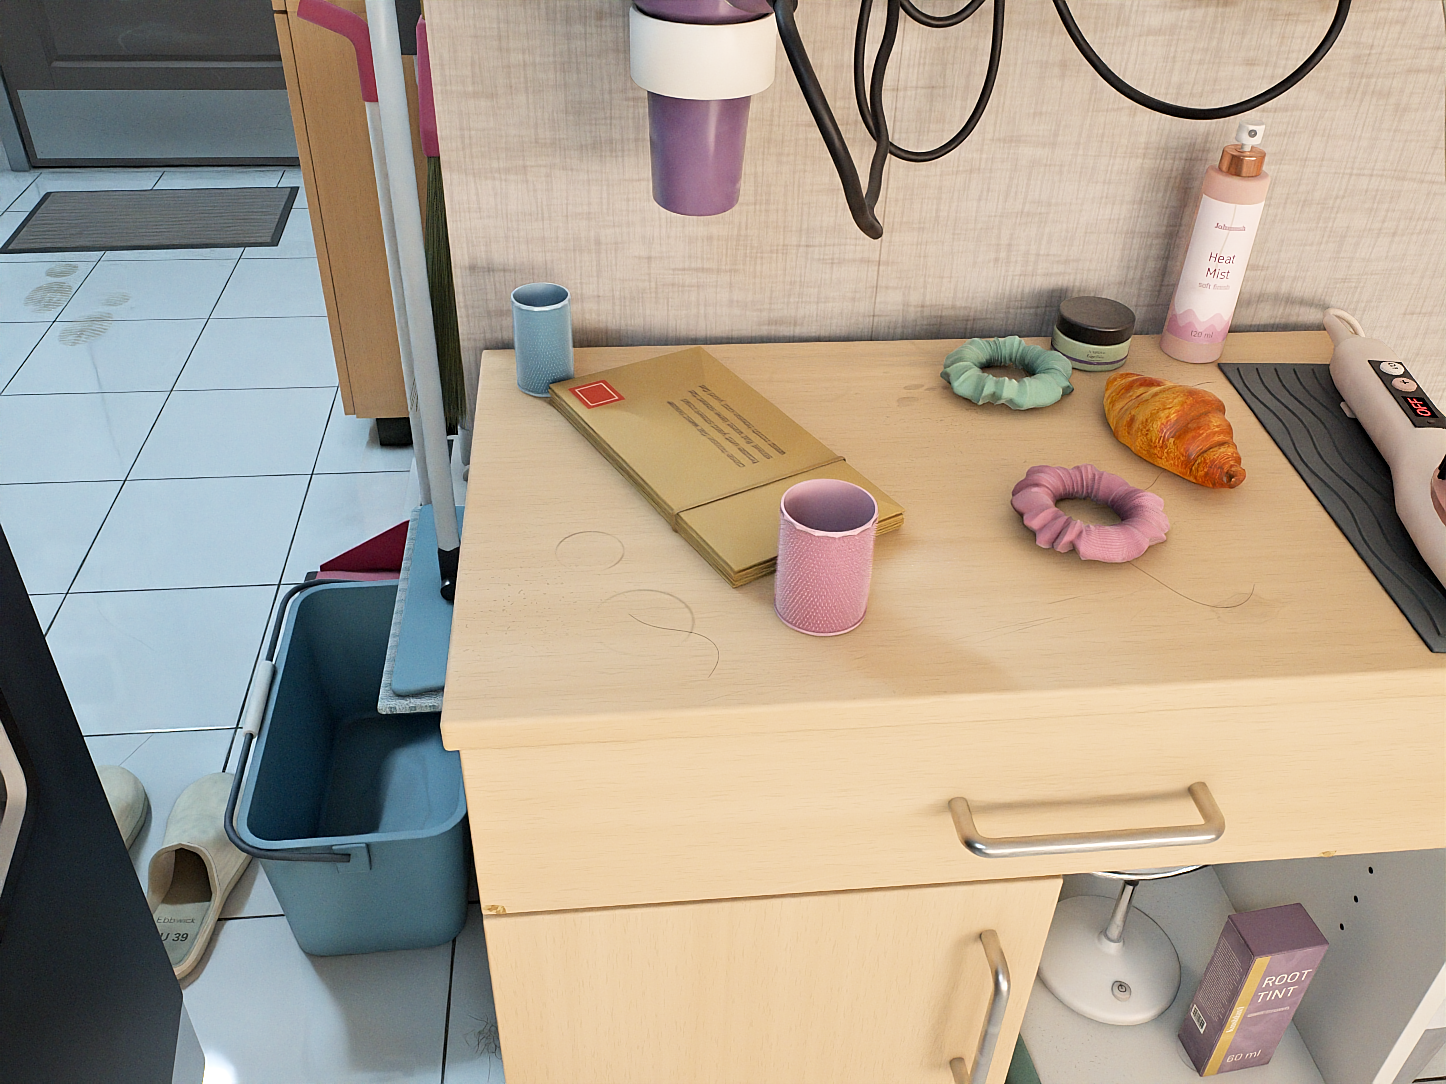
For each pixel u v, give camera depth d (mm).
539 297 788
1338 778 652
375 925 1299
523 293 781
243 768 1260
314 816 1455
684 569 651
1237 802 655
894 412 790
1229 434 730
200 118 3141
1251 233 804
